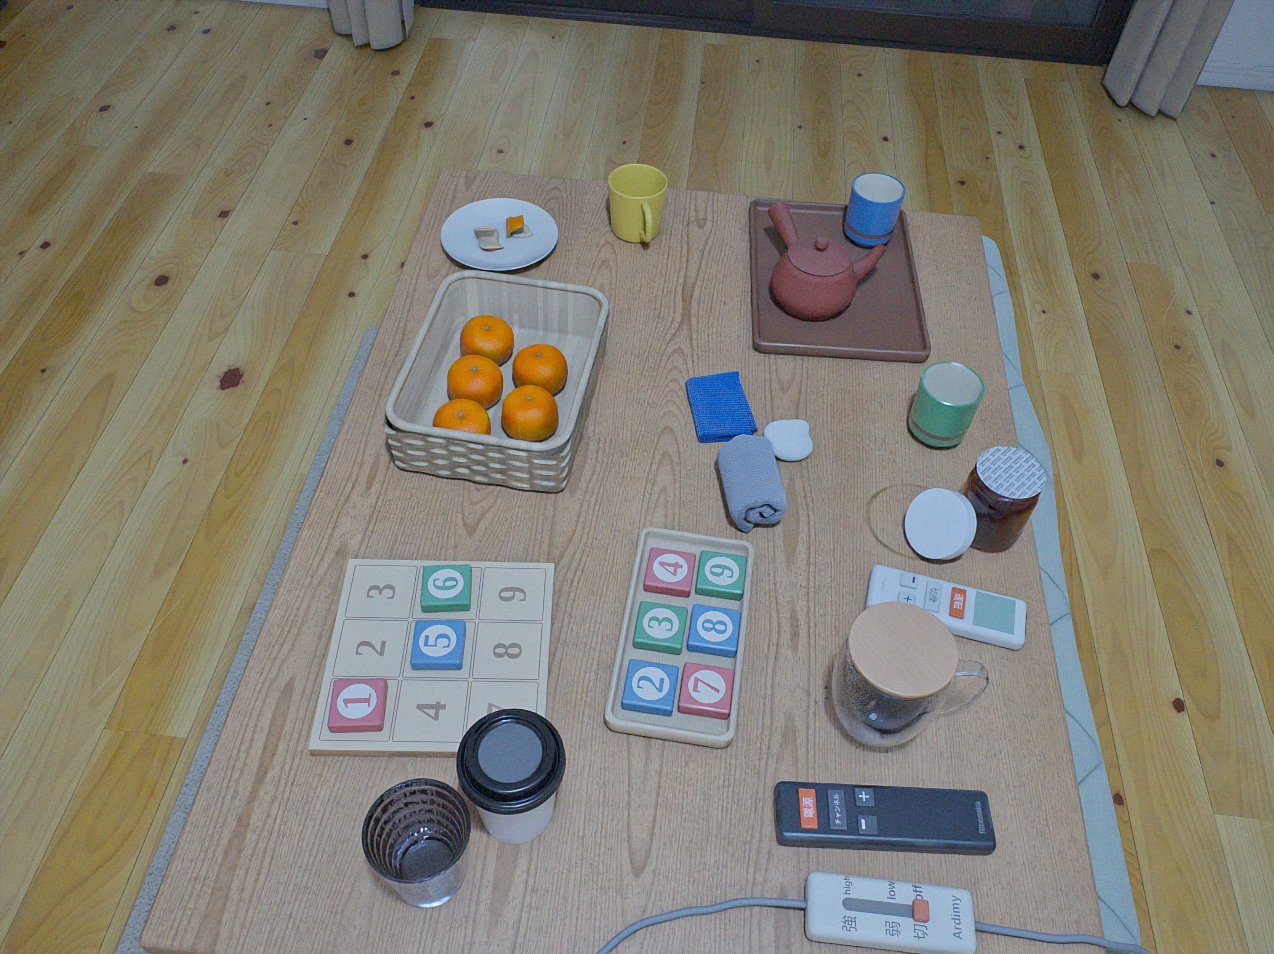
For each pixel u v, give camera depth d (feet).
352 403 3.871
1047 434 5.771
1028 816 2.948
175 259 6.445
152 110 7.489
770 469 3.511
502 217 4.585
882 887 2.727
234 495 5.284
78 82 7.688
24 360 5.838
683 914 2.723
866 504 3.654
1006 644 3.272
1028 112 7.921
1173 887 4.191
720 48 8.367
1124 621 4.999
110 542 5.070
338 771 2.956
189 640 4.741
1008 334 4.443
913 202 7.121
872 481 3.723
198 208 6.780
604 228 4.604
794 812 2.865
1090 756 3.188
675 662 3.200
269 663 3.167
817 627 3.323
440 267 4.391
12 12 8.307
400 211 6.841
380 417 3.831
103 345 5.939
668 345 4.137
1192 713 4.696
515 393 3.707
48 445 5.449
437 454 3.536
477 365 3.792
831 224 4.653
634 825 2.889
